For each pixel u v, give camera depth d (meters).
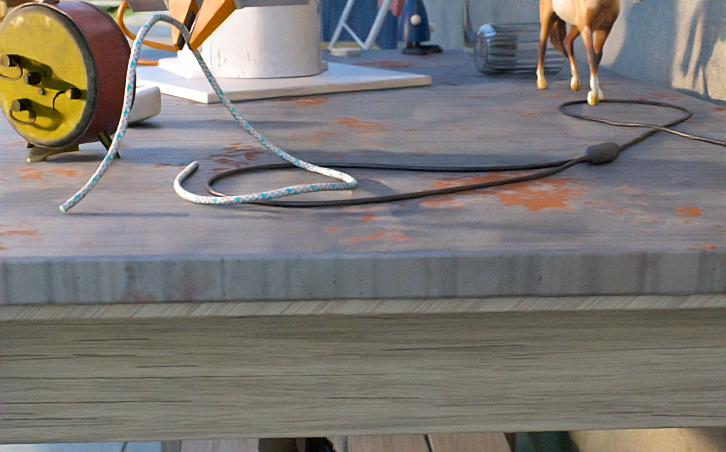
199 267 0.446
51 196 0.559
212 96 0.946
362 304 0.459
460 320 0.533
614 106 0.938
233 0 0.617
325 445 1.117
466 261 0.453
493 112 0.896
